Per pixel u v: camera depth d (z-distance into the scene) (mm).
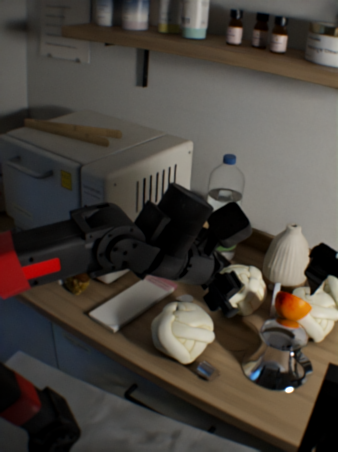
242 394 814
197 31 975
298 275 1065
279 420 767
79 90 1408
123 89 1319
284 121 1109
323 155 1090
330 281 1026
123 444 732
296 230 1049
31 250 479
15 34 1409
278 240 1066
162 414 849
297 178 1145
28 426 577
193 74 1188
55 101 1479
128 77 1295
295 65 836
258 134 1157
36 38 1428
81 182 958
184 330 838
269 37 1051
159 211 563
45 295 997
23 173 1063
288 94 1080
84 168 946
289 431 747
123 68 1293
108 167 952
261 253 1242
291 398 814
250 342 939
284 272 1059
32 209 1091
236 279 657
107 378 957
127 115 1345
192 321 856
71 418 628
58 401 645
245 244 1272
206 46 914
